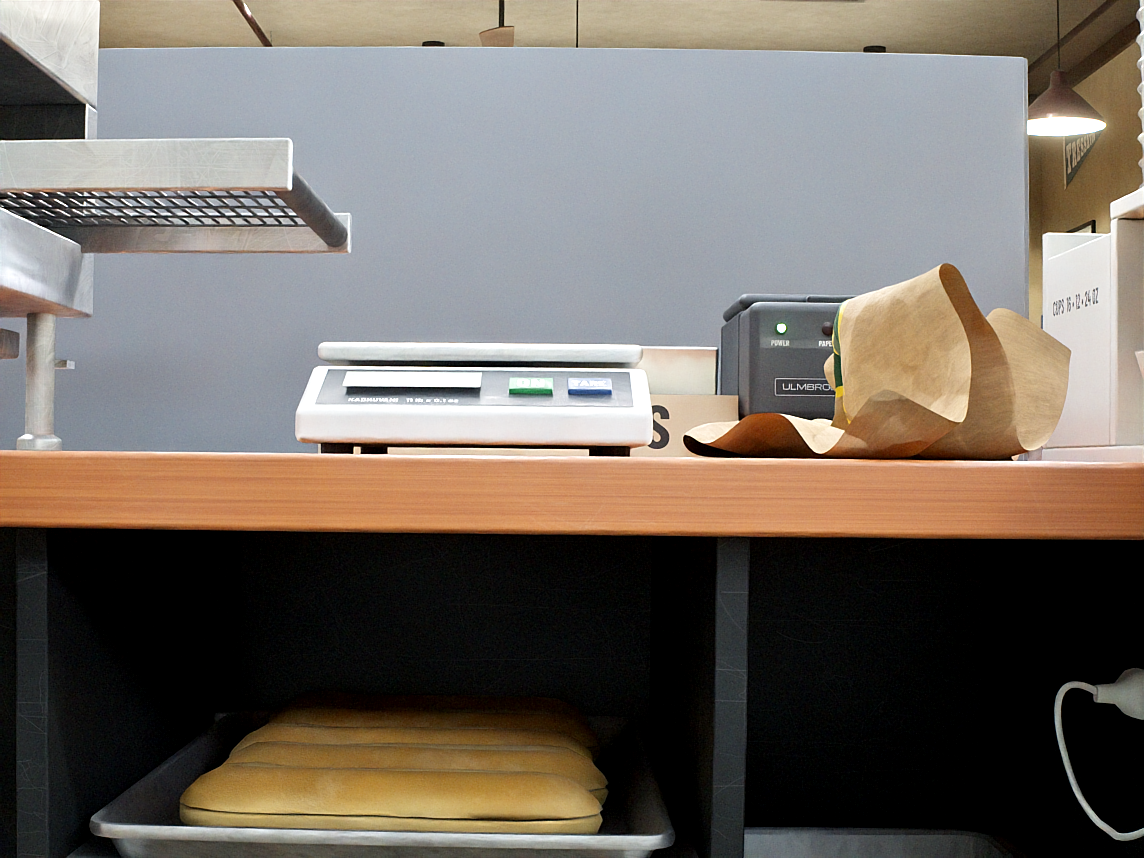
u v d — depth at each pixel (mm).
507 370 975
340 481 883
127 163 1076
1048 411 994
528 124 1732
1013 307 1723
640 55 1730
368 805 978
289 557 1533
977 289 1723
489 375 967
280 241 1397
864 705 1516
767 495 876
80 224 1397
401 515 882
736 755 922
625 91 1730
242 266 1739
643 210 1730
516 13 7635
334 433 919
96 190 1081
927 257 1724
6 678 1542
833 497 875
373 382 946
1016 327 1035
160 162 1075
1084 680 1210
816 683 1517
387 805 977
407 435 917
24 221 1249
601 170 1731
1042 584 1323
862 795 1516
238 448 1740
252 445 1740
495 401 927
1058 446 1252
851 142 1725
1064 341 1238
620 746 1345
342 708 1250
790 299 1355
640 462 878
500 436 916
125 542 1109
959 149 1723
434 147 1735
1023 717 1369
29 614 935
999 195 1722
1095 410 1164
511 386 941
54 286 1330
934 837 1379
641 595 1522
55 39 1315
